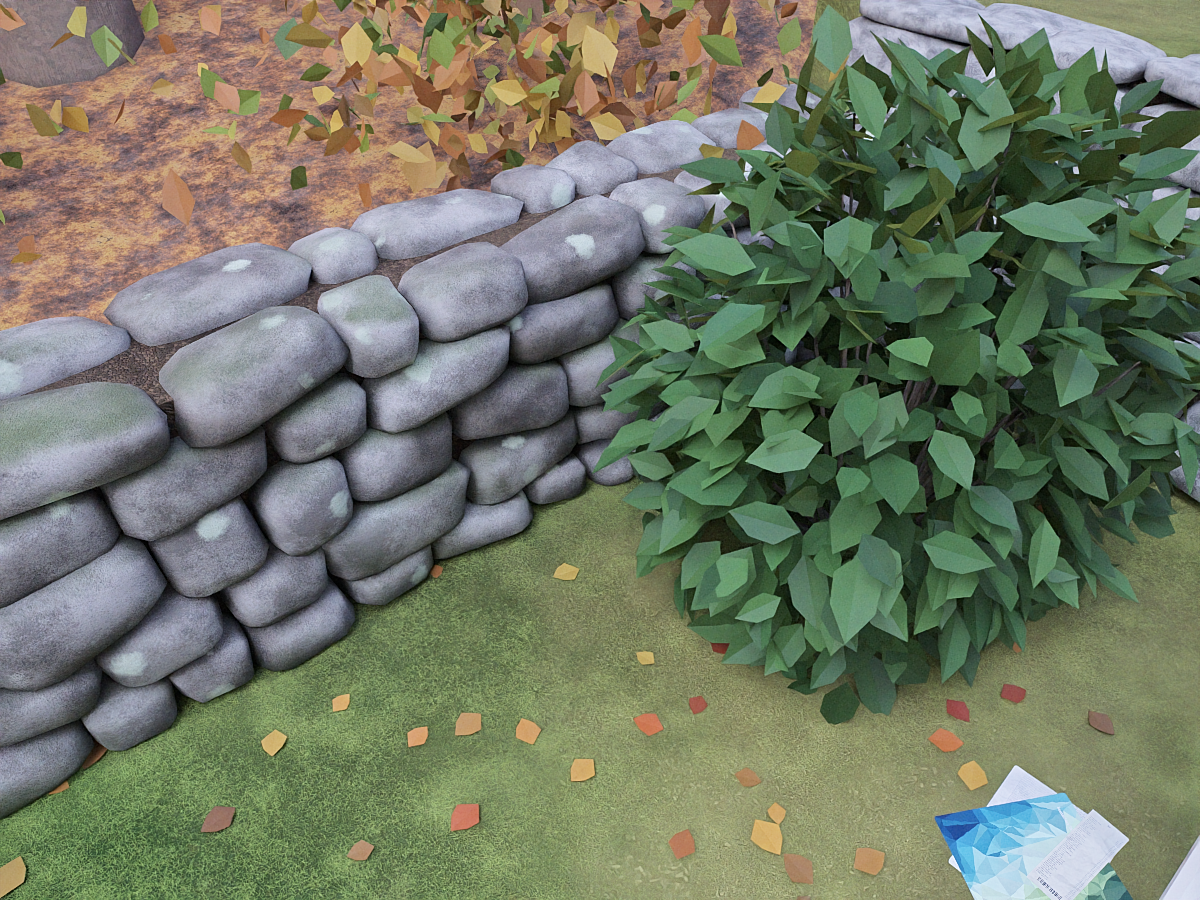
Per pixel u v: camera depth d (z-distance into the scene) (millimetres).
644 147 2390
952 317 1402
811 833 1669
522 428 2072
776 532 1532
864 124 1512
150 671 1674
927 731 1845
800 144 1862
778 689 1915
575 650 1978
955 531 1548
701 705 1870
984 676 1956
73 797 1676
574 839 1646
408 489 1935
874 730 1843
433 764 1754
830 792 1734
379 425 1807
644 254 2182
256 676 1898
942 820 1695
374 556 1916
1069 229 1388
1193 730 1864
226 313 1718
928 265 1383
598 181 2239
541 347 1983
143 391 1528
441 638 1991
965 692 1922
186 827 1639
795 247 1479
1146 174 1516
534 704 1867
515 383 2010
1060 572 1718
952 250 1462
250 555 1707
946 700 1905
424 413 1816
